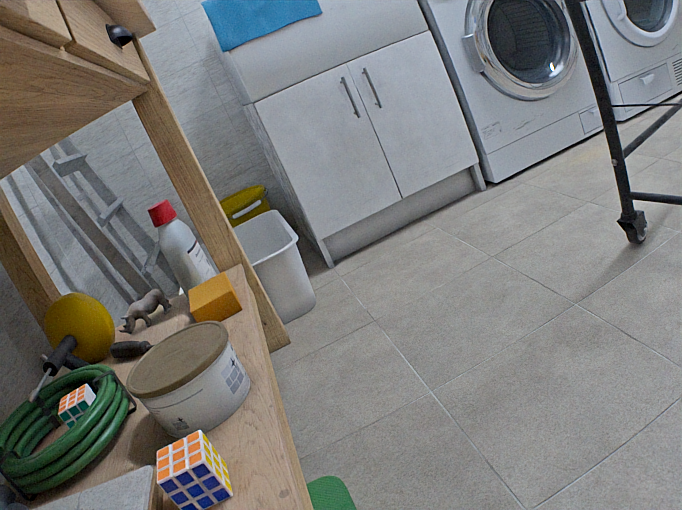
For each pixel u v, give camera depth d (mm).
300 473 574
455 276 1212
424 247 1436
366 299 1302
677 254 874
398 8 1377
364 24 1370
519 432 701
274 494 456
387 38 1398
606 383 698
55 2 375
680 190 1075
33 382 1002
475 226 1417
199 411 586
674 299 773
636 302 822
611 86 1603
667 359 670
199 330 675
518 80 1476
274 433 545
